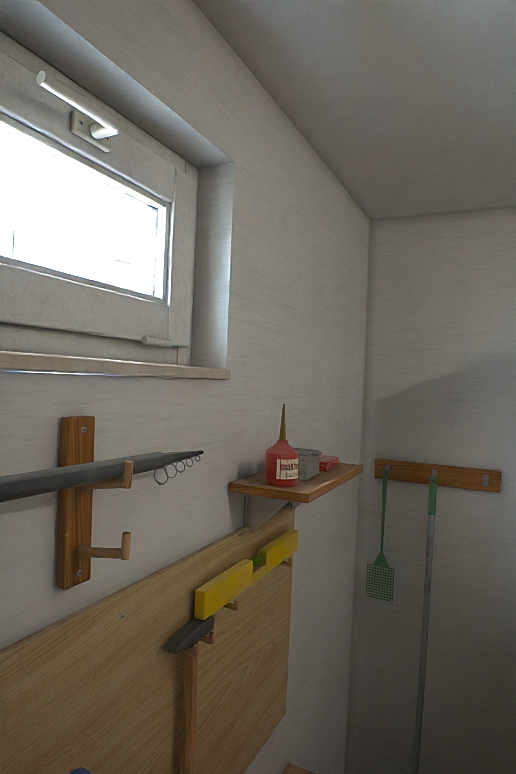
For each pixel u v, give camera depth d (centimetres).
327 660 154.5
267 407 107.2
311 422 132.1
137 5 65.2
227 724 93.0
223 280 91.1
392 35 82.4
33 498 54.0
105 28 60.3
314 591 140.1
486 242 162.2
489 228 161.8
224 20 80.6
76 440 57.0
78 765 58.8
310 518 134.5
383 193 153.1
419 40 83.2
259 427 104.1
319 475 103.0
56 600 57.3
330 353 144.1
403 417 173.8
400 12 76.9
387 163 132.0
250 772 106.9
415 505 171.5
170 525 77.1
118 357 76.1
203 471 85.2
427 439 170.0
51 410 55.9
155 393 72.6
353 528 175.1
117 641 64.6
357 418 173.6
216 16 79.7
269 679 110.1
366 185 147.5
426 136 116.3
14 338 59.6
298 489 88.6
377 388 178.0
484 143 118.0
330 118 110.5
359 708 179.2
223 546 89.1
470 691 162.4
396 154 126.5
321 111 107.8
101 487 55.9
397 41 83.8
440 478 166.4
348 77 94.9
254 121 96.7
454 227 166.7
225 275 90.9
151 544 73.0
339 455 156.1
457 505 165.4
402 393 174.0
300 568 129.2
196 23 77.6
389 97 101.0
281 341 112.5
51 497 56.3
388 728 174.3
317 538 140.4
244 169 93.9
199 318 93.3
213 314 92.0
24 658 51.5
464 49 84.7
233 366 93.1
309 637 138.0
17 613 52.5
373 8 76.4
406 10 76.4
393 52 86.8
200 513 84.8
